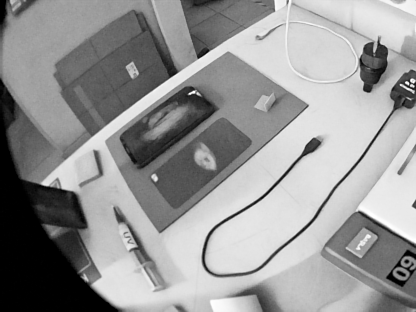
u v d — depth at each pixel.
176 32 1.587
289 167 0.335
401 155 0.270
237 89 0.432
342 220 0.285
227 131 0.375
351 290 0.219
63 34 0.994
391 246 0.200
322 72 0.460
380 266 0.186
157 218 0.273
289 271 0.240
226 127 0.380
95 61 1.207
